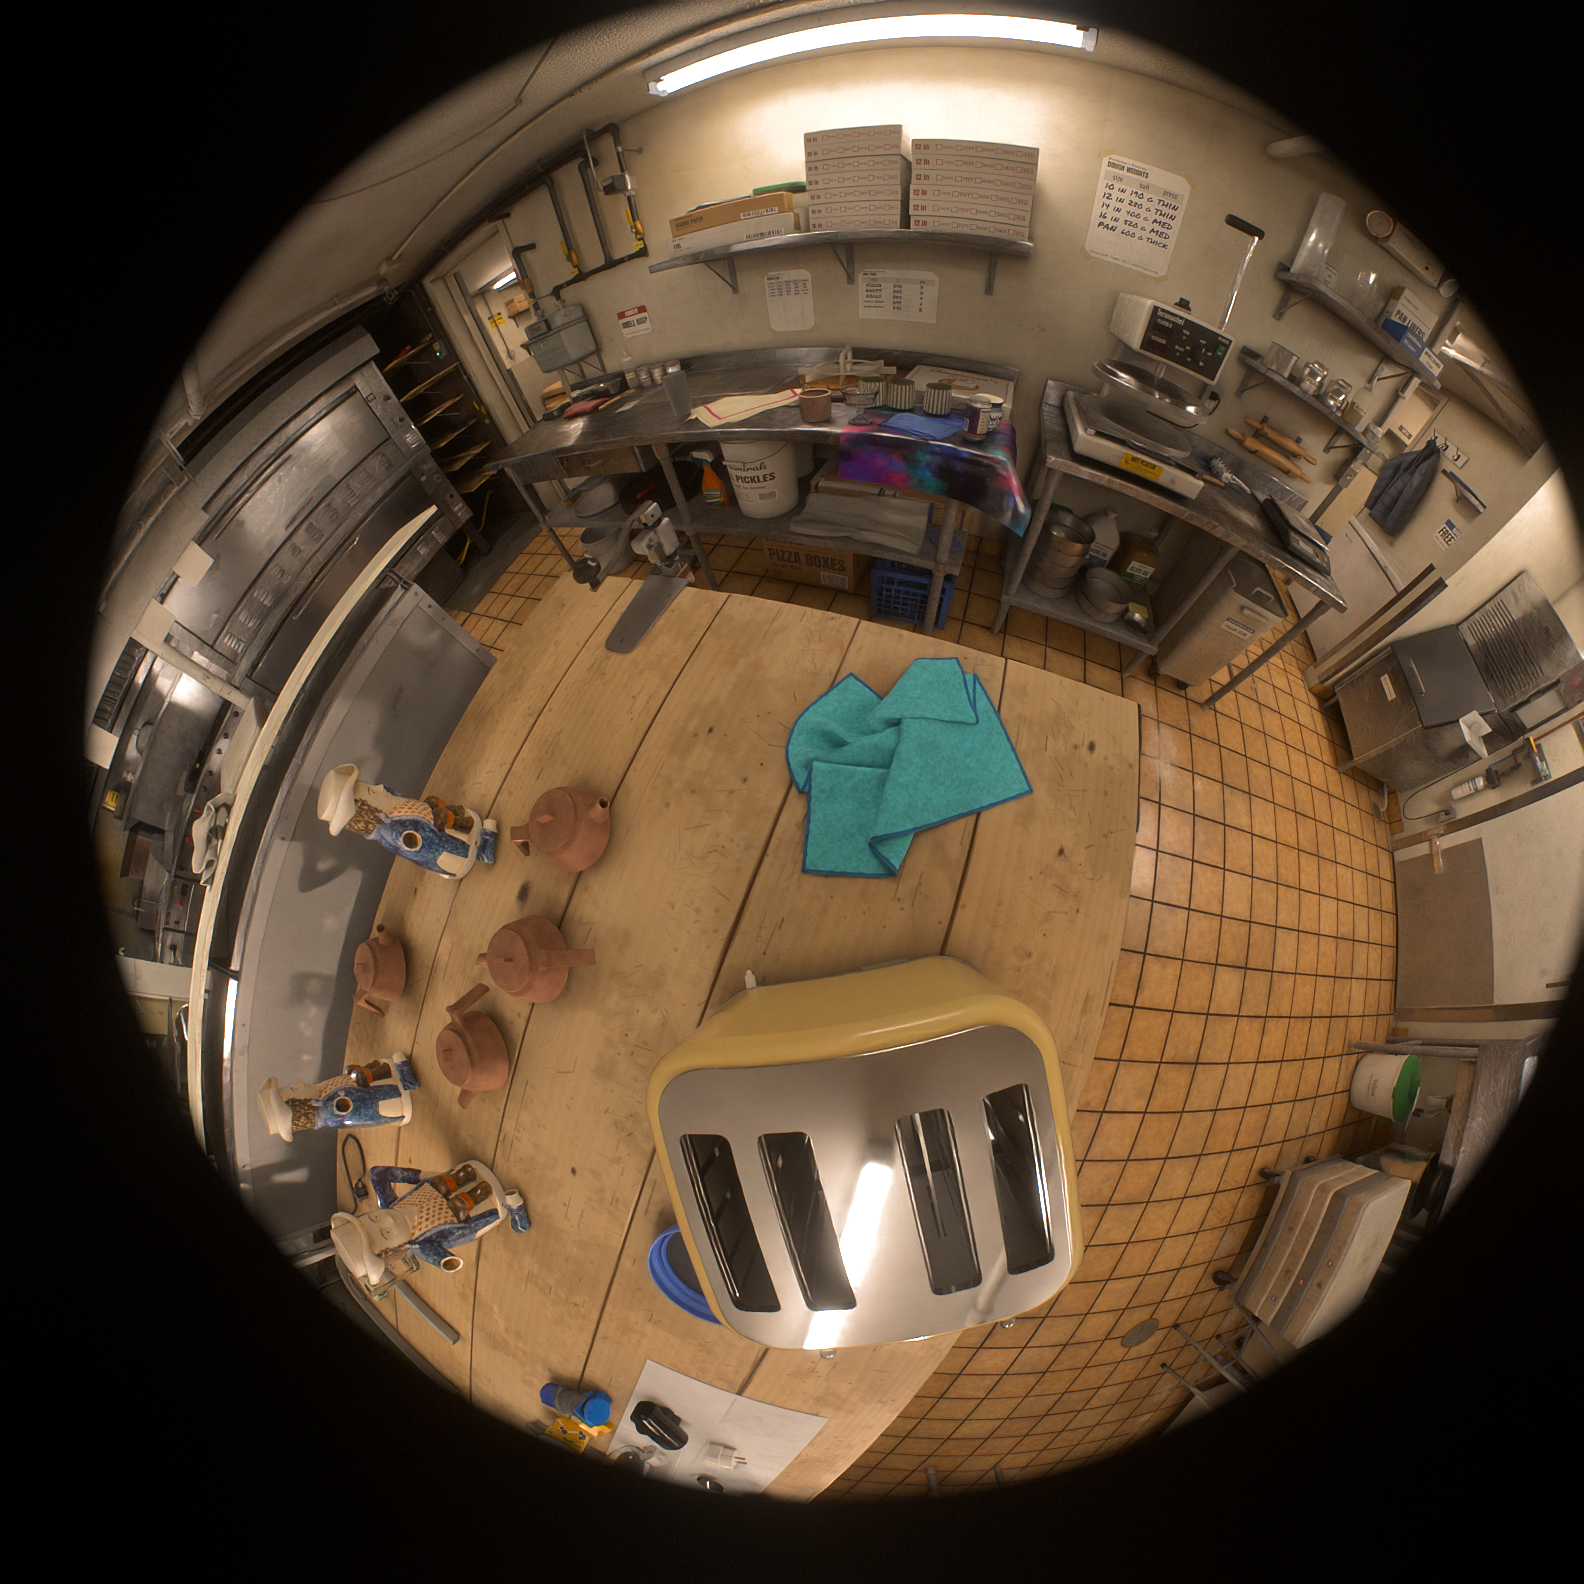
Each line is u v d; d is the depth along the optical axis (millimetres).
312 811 334
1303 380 441
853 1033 207
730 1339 149
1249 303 410
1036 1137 165
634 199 547
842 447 902
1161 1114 790
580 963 363
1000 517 880
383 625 433
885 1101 180
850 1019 225
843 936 412
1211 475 933
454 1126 257
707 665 572
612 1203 248
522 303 1913
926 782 468
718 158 437
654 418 1051
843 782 475
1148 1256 485
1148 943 1082
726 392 1111
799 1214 187
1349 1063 624
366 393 787
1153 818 1275
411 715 541
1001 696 536
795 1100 182
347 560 1165
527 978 322
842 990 307
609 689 563
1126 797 464
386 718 483
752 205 506
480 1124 270
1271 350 446
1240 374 624
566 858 401
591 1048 346
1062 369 951
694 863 450
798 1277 120
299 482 669
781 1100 182
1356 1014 724
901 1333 88
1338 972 849
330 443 742
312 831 333
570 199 480
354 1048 269
